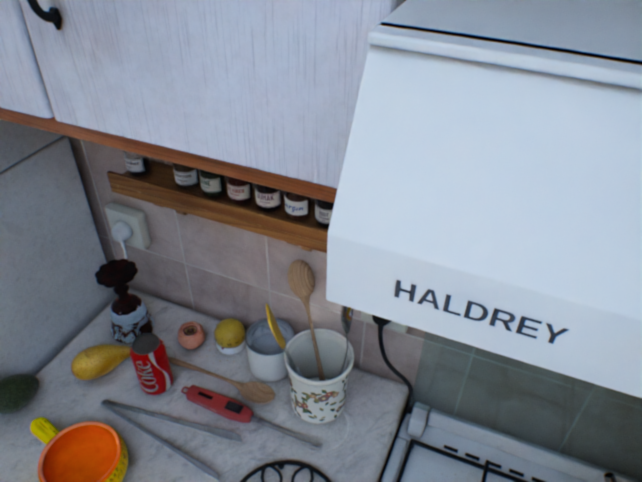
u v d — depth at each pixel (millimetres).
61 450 890
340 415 978
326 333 965
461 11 263
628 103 209
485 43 224
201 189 896
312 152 408
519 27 244
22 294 982
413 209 243
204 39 388
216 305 1152
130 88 446
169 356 1081
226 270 1068
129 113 463
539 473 934
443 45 224
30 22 448
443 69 233
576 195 219
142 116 459
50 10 426
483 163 231
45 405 984
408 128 240
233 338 1056
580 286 222
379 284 263
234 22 370
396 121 242
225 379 1020
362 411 985
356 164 250
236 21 369
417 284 253
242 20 367
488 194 231
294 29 355
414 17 253
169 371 997
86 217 1087
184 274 1134
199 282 1129
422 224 242
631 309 216
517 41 228
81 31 431
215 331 1070
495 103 227
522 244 228
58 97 488
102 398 999
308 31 352
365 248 254
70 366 1056
